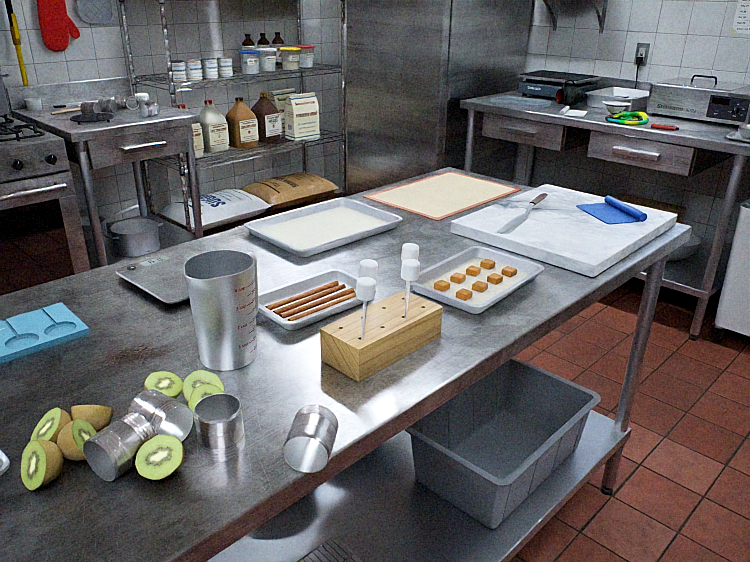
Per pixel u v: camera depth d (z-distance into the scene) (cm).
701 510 194.5
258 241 150.2
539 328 115.8
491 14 341.0
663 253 152.9
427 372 100.4
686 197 340.2
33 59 307.9
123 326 112.7
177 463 76.7
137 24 337.9
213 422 78.5
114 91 328.5
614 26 340.2
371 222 161.4
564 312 121.6
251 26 386.6
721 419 235.5
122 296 123.4
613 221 155.7
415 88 341.5
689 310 314.3
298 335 110.5
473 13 330.1
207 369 100.5
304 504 161.6
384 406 92.2
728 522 190.2
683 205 342.6
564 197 173.9
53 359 102.7
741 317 271.8
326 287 125.4
